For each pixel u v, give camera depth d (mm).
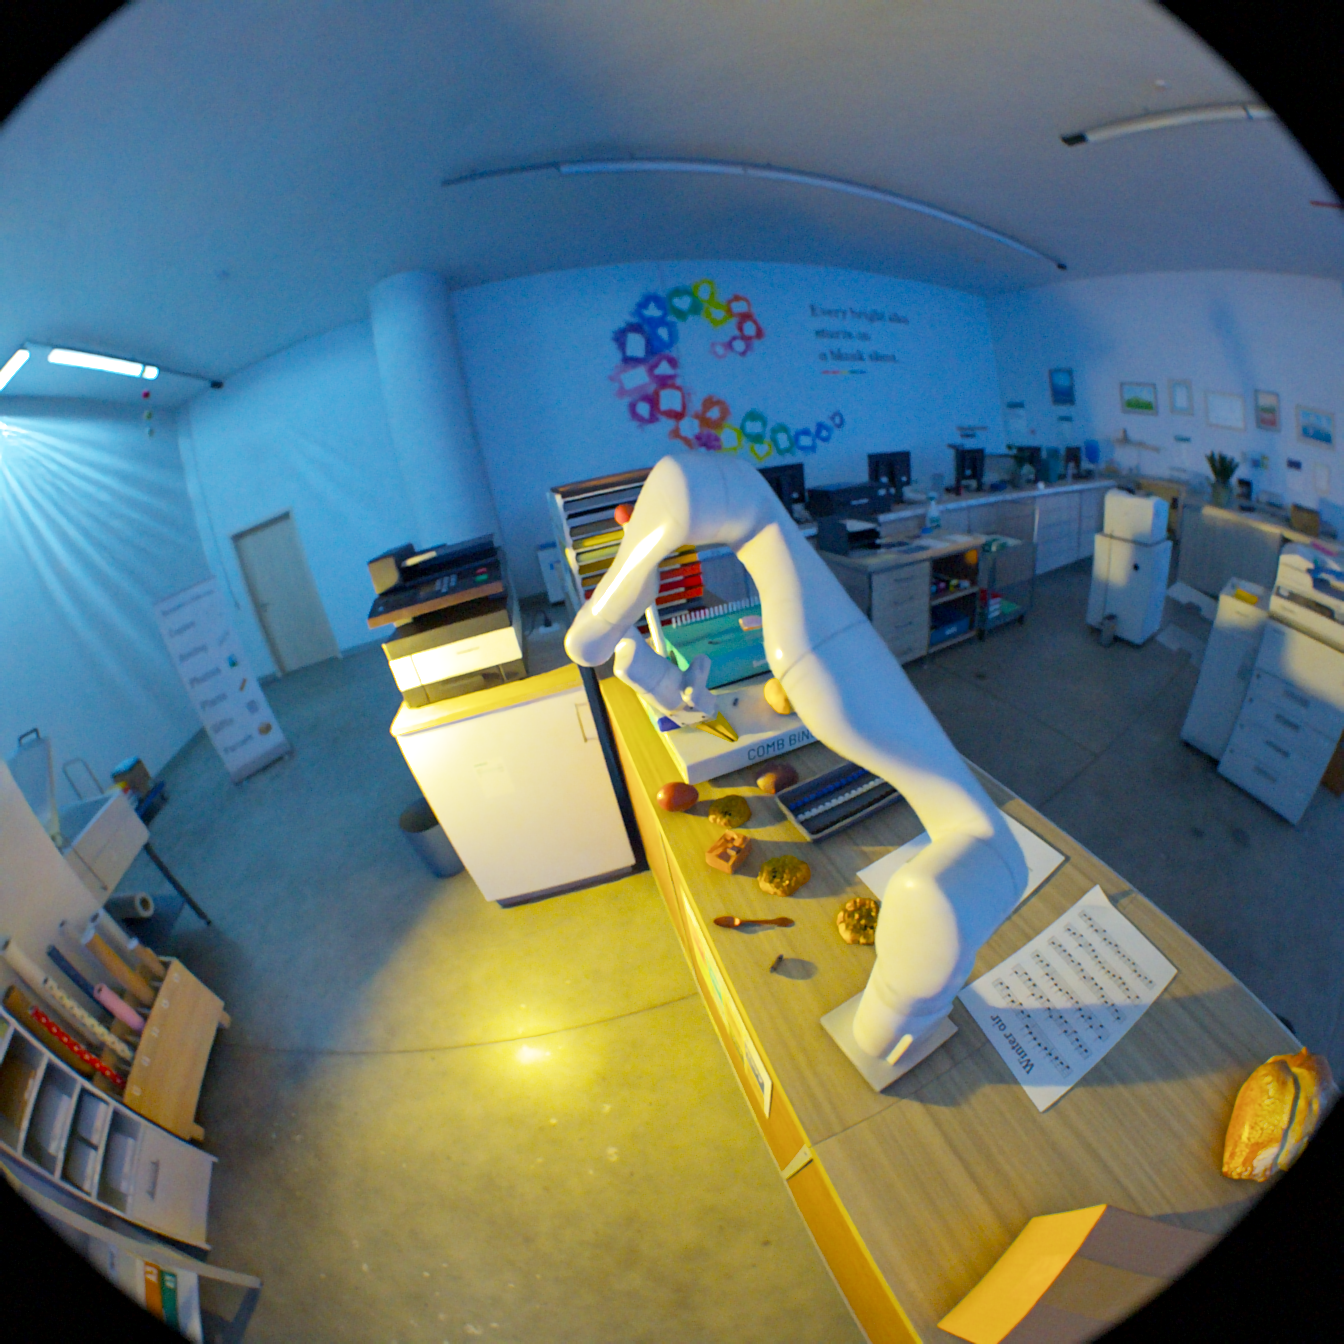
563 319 4855
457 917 1676
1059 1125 183
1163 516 1924
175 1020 775
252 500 4566
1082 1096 197
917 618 2597
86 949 614
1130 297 3118
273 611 5248
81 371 1681
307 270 2661
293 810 2507
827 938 546
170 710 3478
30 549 1626
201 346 2840
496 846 1570
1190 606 2424
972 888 243
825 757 912
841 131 1968
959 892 244
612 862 1723
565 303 4781
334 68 705
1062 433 5610
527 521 5651
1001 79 795
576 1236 534
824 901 606
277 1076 888
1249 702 902
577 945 1506
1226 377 2190
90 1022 420
